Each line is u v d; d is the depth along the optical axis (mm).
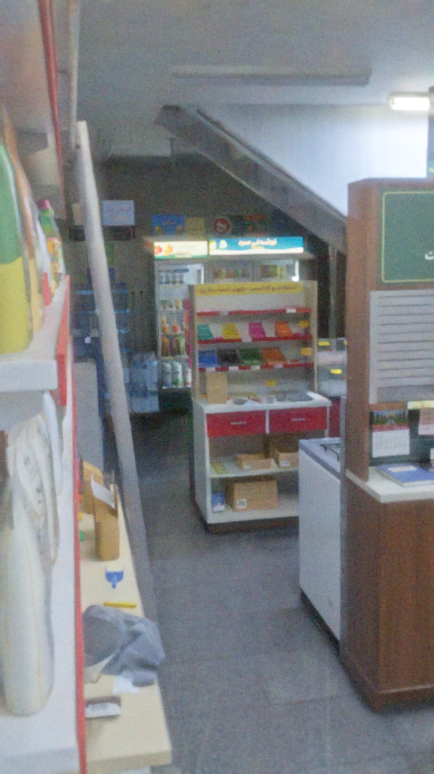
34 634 615
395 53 4308
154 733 1534
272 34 3879
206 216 9298
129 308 9298
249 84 4608
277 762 2740
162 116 6391
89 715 1573
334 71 4593
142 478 6328
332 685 3220
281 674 3313
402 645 2970
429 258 2919
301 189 5765
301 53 4255
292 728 2934
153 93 5182
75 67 1886
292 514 5083
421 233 2898
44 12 614
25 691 618
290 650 3516
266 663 3406
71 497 1208
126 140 7181
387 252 2885
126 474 3501
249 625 3760
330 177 5791
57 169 1755
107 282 3355
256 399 4968
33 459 828
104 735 1532
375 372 2950
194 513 5427
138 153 8074
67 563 944
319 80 4601
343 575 3304
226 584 4238
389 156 5849
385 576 2912
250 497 5147
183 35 3858
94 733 1539
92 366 6252
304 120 5691
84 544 2563
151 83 4888
